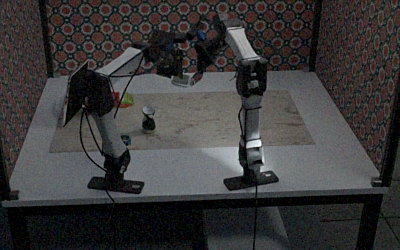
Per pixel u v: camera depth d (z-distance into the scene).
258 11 2.958
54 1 2.864
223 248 2.701
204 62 2.282
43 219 3.445
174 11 2.929
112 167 2.117
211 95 2.840
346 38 2.574
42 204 2.083
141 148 2.389
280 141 2.444
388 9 2.103
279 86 2.942
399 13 2.010
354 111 2.498
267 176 2.193
